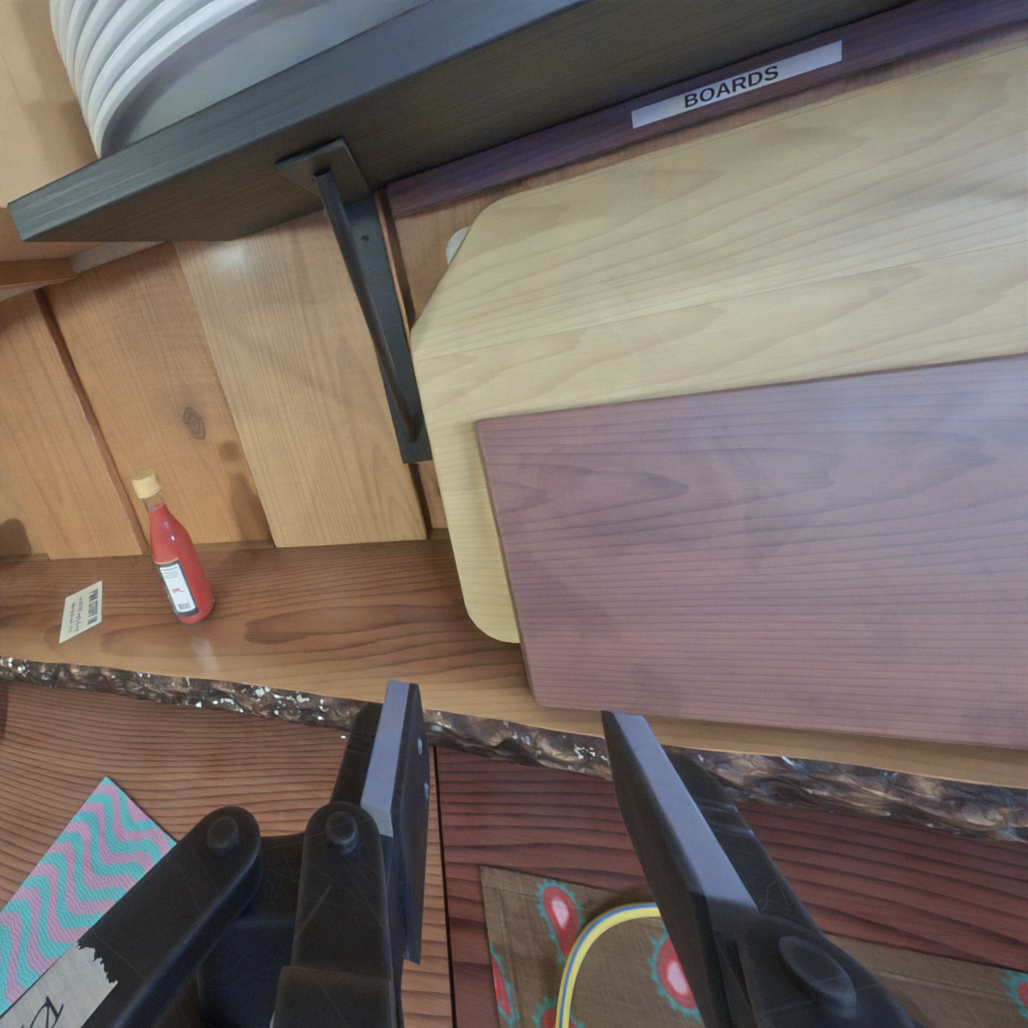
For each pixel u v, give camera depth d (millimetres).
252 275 459
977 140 256
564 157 325
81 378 594
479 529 350
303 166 198
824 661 243
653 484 284
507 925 235
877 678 234
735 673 255
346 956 50
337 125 167
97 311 552
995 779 211
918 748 229
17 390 611
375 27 138
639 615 276
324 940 52
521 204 343
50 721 448
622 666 275
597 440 300
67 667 464
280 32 157
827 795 231
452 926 241
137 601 535
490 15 129
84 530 660
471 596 351
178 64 164
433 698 324
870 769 227
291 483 525
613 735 80
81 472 624
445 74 146
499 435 324
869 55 266
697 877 55
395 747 81
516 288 343
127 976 51
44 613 567
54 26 200
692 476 278
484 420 330
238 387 506
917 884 211
